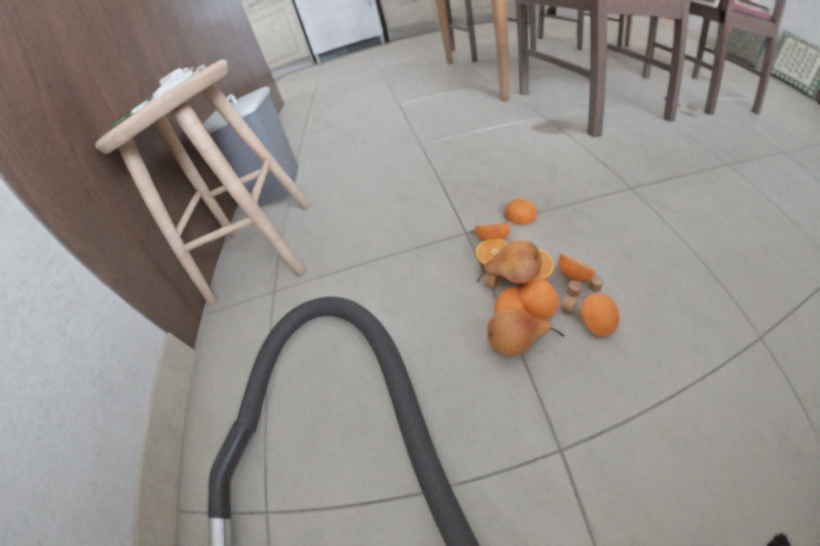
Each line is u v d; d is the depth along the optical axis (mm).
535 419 392
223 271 742
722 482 255
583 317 443
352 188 849
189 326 596
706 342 384
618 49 879
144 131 533
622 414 363
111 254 414
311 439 432
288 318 547
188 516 359
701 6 621
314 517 354
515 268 460
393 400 421
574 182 689
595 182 676
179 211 644
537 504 320
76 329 310
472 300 539
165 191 599
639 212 589
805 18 692
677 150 711
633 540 255
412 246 653
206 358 569
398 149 947
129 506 287
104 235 402
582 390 401
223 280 718
